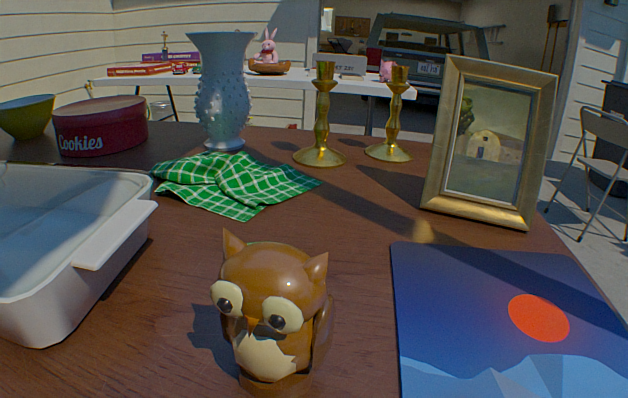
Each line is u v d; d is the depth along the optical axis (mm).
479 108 376
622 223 1970
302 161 526
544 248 338
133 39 3332
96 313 220
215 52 493
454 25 4037
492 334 223
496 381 185
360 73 1962
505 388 179
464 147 387
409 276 287
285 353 156
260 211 386
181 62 1825
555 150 3232
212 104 519
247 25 3164
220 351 207
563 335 216
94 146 513
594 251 1629
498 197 379
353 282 282
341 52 8175
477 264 305
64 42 2619
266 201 398
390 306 257
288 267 148
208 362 197
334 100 5316
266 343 154
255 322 143
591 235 1801
